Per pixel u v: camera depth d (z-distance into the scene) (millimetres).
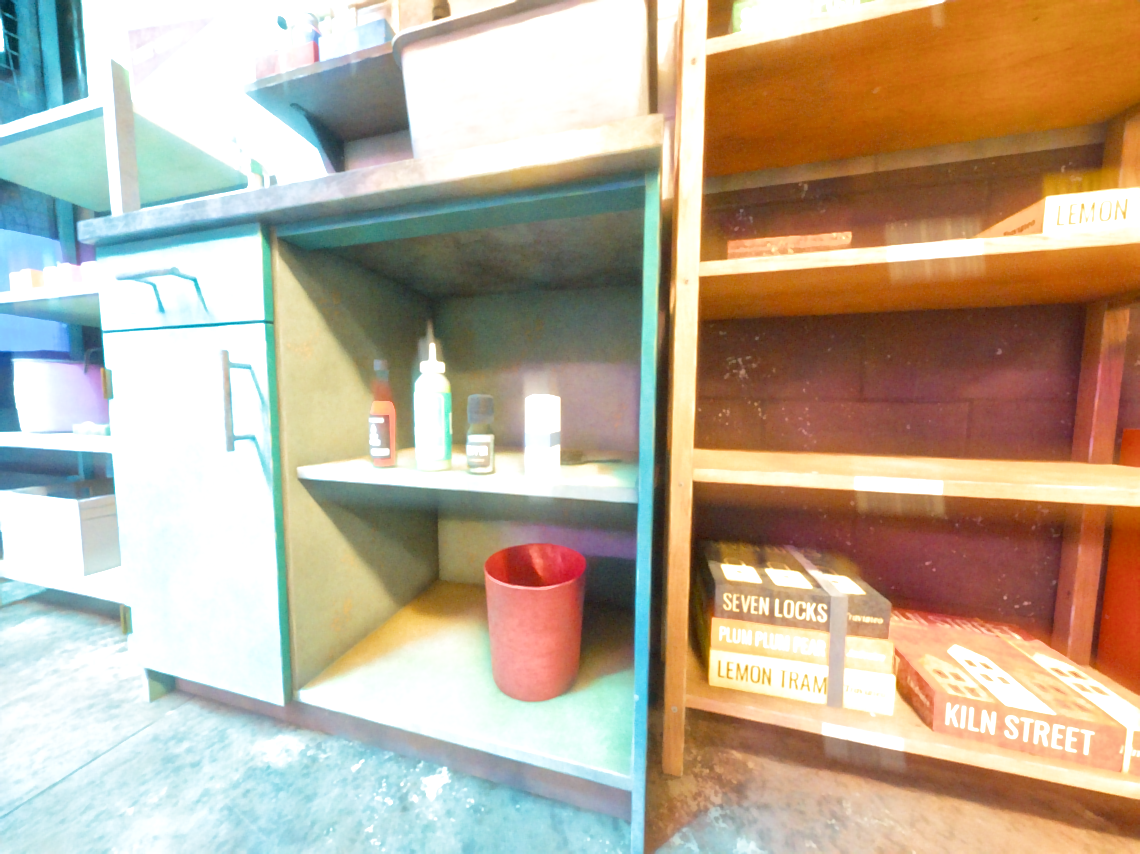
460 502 1119
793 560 773
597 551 1020
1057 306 748
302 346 694
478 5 1012
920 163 789
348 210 593
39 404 1123
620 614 969
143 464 742
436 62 529
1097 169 720
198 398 690
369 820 594
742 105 676
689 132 591
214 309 664
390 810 609
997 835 580
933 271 573
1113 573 743
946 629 742
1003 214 760
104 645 1014
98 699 830
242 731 752
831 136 752
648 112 622
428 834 575
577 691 707
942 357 802
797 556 788
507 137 519
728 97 659
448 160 508
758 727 772
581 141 461
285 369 664
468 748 665
